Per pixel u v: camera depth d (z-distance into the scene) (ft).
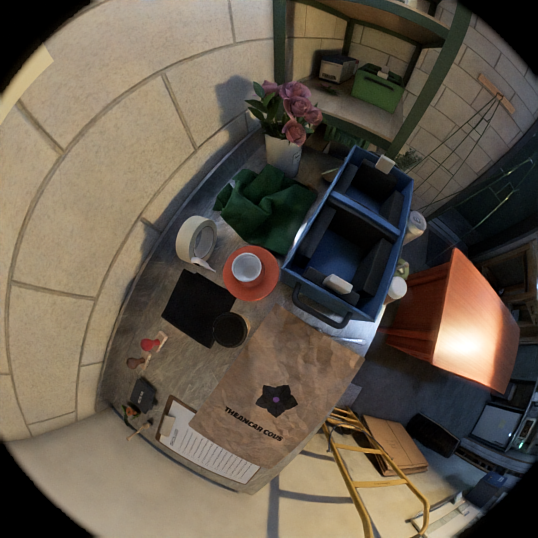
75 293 0.586
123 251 0.879
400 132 1.040
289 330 1.210
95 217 0.589
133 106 0.427
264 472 0.876
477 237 3.591
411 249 4.264
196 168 1.137
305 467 1.503
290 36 0.694
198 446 0.936
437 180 3.099
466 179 2.362
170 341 1.202
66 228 0.436
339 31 0.927
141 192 0.814
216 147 1.182
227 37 0.431
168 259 1.318
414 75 1.253
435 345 1.451
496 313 1.443
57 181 0.291
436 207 3.814
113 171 0.566
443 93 1.159
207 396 1.093
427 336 1.705
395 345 2.436
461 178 2.467
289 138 0.976
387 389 3.332
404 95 1.831
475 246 3.831
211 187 1.377
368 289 0.965
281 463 0.911
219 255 1.374
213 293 1.284
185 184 1.131
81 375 0.646
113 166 0.550
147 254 1.110
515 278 2.476
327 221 1.076
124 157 0.580
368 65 1.294
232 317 0.915
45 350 0.344
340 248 1.348
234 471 0.862
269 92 0.790
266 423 1.033
